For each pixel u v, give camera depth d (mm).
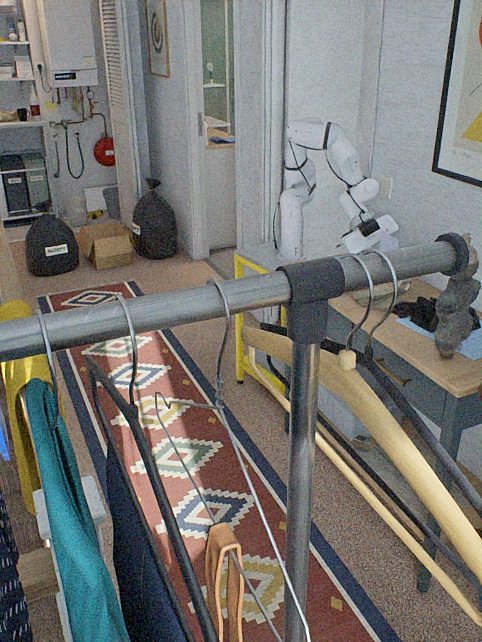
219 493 2322
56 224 4284
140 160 5245
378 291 2038
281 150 3200
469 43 1772
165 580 435
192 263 4547
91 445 2595
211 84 5172
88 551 332
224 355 3291
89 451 2559
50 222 4266
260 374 676
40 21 4985
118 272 4402
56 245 4273
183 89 4088
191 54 3960
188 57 3960
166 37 4211
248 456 2517
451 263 485
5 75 5165
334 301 2019
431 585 1937
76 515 360
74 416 2796
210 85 5173
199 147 4257
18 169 5268
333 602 1879
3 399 3277
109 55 4729
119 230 4656
